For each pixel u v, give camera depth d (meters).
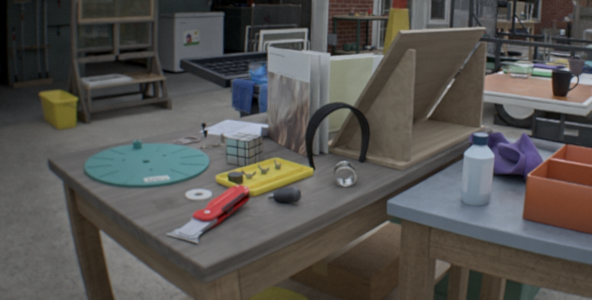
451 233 0.907
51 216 2.023
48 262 1.616
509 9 8.000
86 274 0.920
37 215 1.993
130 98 4.880
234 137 1.020
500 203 0.947
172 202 0.791
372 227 1.003
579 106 1.906
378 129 1.109
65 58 5.587
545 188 0.842
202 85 5.903
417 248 0.947
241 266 0.661
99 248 0.956
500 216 0.884
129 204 0.755
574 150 1.055
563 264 0.802
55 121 3.461
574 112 1.918
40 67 5.259
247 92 3.155
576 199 0.813
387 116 1.094
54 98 3.789
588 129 3.035
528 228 0.833
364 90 1.088
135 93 4.651
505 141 1.136
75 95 3.833
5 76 5.463
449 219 0.877
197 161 0.998
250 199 0.846
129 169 0.901
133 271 1.726
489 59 5.640
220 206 0.744
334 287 1.277
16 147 2.890
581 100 1.969
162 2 6.895
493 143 1.182
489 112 5.244
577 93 2.135
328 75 1.120
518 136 4.303
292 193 0.830
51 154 2.889
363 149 1.097
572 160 1.059
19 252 1.614
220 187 0.886
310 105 1.125
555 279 0.810
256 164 0.998
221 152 1.093
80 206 0.891
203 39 6.973
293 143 1.142
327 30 7.363
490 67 5.184
